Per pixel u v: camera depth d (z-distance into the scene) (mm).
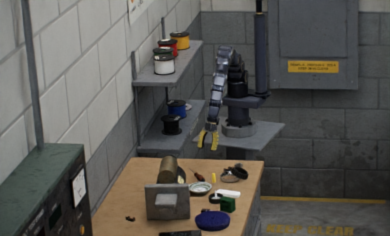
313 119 5848
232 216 3591
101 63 3729
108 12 3809
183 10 5252
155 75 4249
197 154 5758
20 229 2478
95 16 3636
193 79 5576
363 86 5713
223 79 3801
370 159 5872
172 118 4447
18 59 2865
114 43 3905
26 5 2813
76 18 3408
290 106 5847
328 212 5819
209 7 5715
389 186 5913
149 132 4472
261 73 4270
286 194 6063
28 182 2738
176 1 5065
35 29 2997
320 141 5892
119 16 3970
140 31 4324
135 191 3847
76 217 2939
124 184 3918
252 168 4013
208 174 3976
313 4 5416
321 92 5776
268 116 5897
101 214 3658
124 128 4089
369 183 5931
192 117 4638
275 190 6068
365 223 5652
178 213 3573
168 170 3539
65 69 3302
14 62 2834
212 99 3770
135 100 4236
